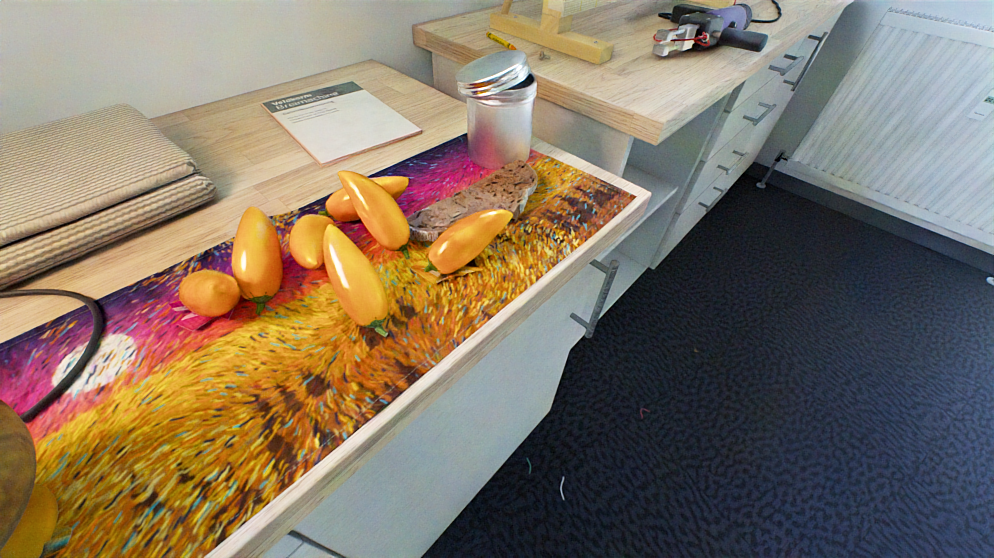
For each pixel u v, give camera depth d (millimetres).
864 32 1435
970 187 1392
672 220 1186
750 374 1183
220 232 399
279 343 314
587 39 672
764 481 978
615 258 1343
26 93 456
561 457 994
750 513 928
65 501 234
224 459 254
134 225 380
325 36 661
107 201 366
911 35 1303
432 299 352
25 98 458
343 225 414
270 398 283
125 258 369
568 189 478
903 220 1639
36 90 461
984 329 1347
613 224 438
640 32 799
